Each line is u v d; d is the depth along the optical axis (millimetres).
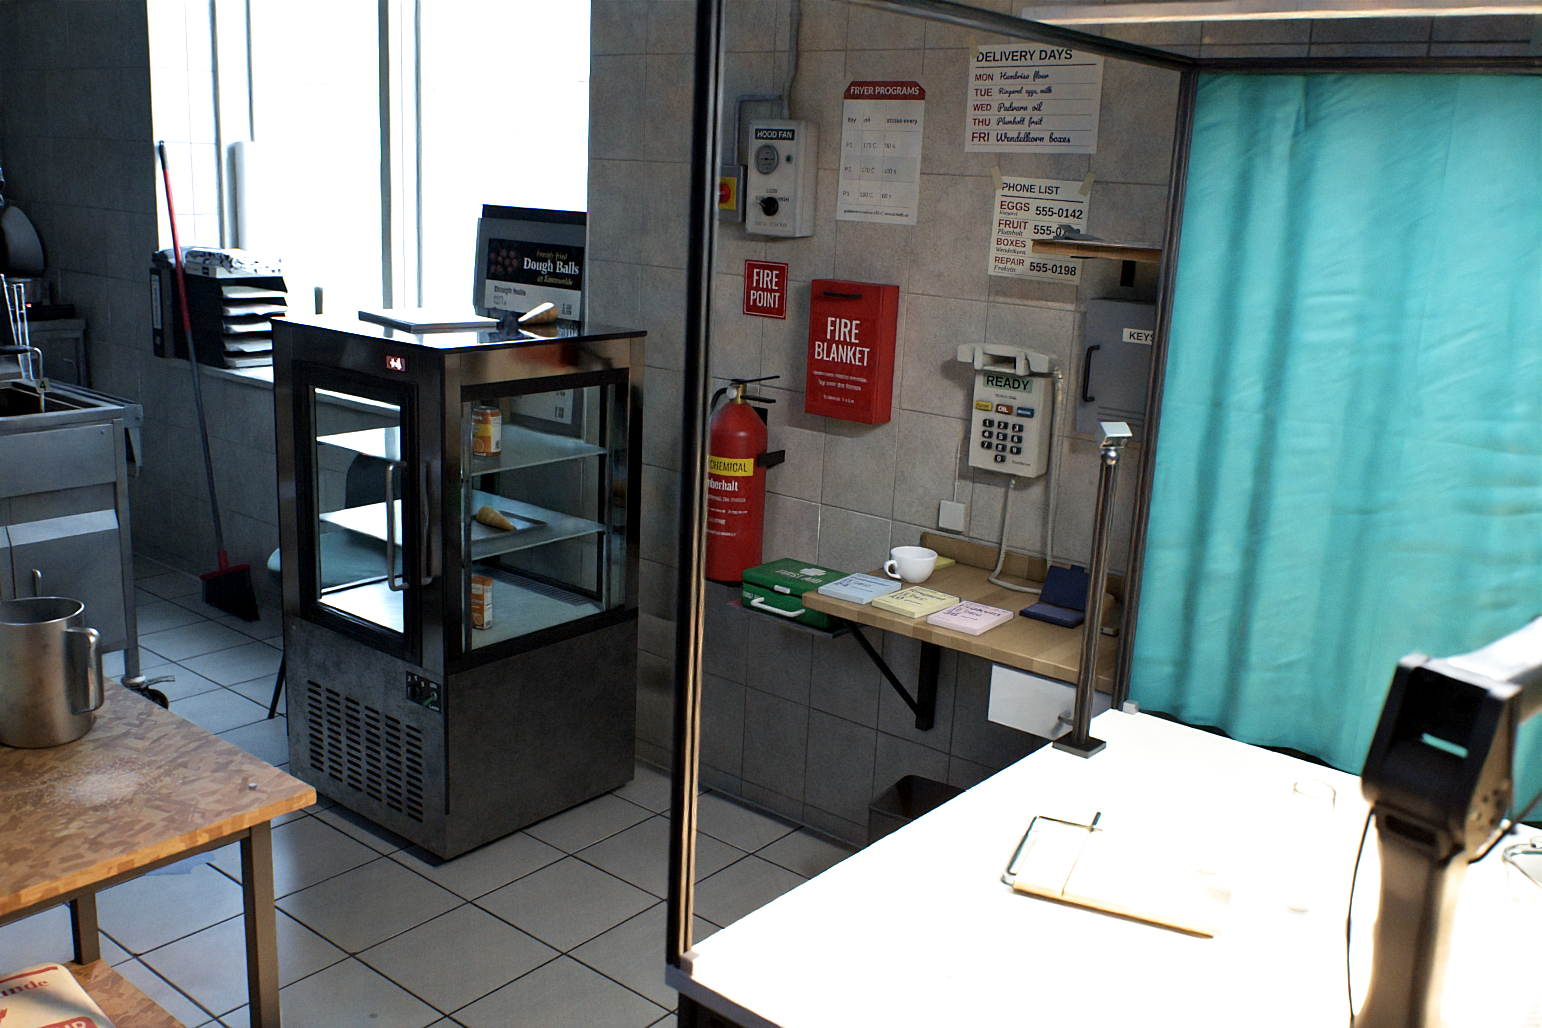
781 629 3415
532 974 2770
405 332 3062
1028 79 2770
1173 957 1528
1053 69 2734
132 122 4980
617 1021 2631
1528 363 1808
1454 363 1871
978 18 1564
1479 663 1047
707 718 3623
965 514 3022
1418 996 1065
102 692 2001
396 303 4616
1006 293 2882
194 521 5142
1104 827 1832
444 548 2947
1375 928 1085
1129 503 2783
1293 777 2016
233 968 2737
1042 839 1744
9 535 3487
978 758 3109
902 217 3007
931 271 2987
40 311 5266
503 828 3243
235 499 4933
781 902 1607
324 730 3358
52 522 3572
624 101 3466
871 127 3021
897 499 3137
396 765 3188
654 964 2826
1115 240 2607
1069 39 1726
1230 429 2088
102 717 2112
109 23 4976
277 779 1934
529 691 3226
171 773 1936
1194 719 2200
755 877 3196
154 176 4938
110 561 3697
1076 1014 1414
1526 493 1842
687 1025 1480
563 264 3884
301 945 2830
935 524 3083
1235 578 2134
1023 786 1946
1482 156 1808
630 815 3472
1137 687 2251
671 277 3460
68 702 2004
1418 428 1907
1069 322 2803
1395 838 1050
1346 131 1914
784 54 3138
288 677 3424
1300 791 1607
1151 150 2639
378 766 3324
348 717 3282
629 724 3523
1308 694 2092
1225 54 2523
